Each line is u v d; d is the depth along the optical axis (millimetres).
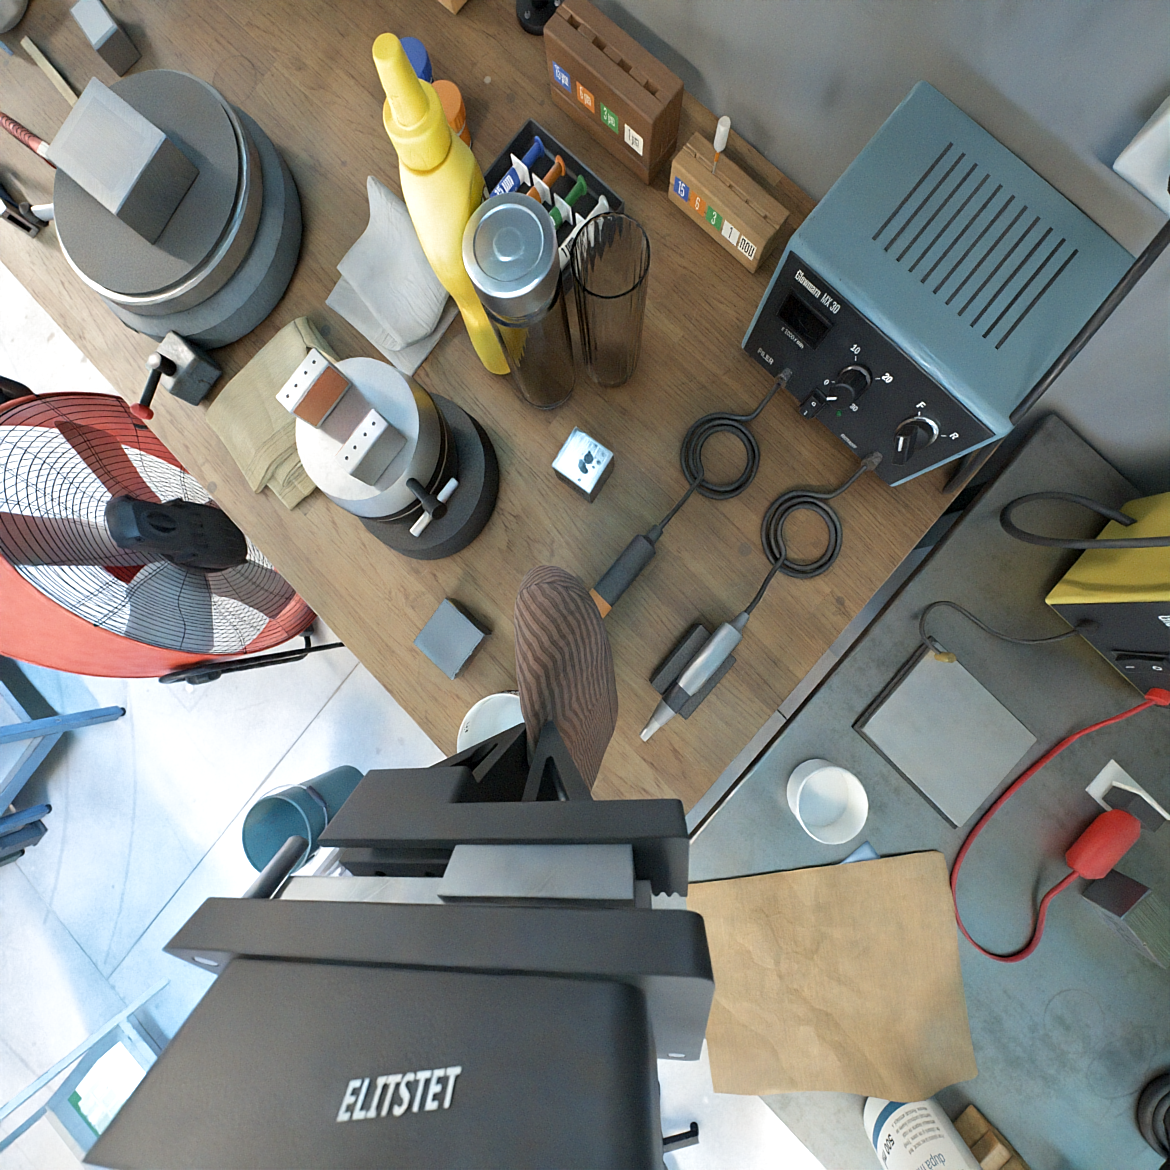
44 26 377
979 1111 294
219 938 53
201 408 355
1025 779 292
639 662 320
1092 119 202
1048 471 299
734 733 313
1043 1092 290
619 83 286
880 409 255
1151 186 180
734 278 320
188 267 302
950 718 293
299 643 1247
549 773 108
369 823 68
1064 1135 289
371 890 63
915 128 215
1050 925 292
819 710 309
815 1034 302
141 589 692
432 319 329
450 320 337
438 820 66
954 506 373
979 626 301
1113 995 288
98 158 281
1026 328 208
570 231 328
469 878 58
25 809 1252
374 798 73
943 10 212
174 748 1274
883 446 275
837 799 302
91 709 1300
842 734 307
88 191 282
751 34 279
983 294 210
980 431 217
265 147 323
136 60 367
